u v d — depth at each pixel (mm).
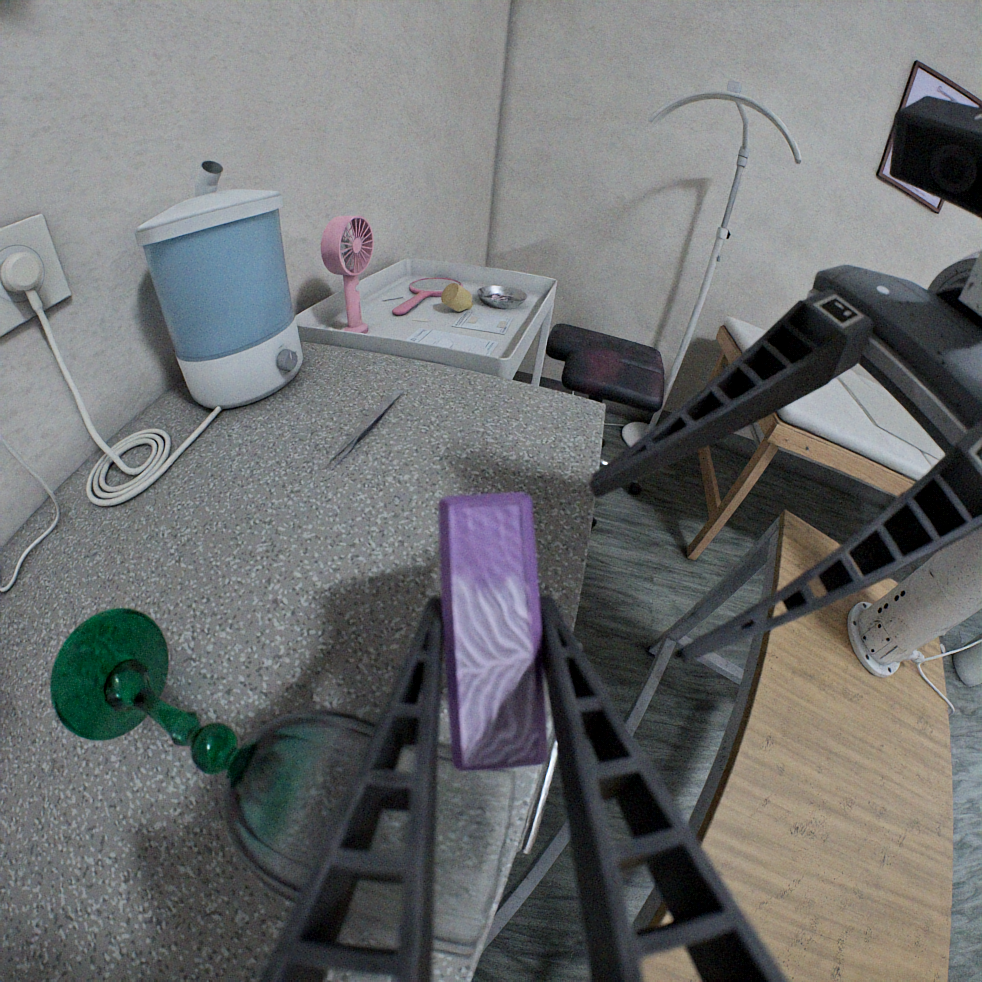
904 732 244
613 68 771
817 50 461
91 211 182
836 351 101
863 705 284
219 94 233
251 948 68
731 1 464
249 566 216
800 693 310
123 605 177
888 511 70
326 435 313
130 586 187
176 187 257
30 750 91
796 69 539
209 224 205
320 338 482
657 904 186
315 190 465
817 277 117
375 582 221
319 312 556
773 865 181
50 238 154
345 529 246
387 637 197
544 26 713
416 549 241
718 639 81
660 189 1037
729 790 245
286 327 332
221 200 208
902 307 87
